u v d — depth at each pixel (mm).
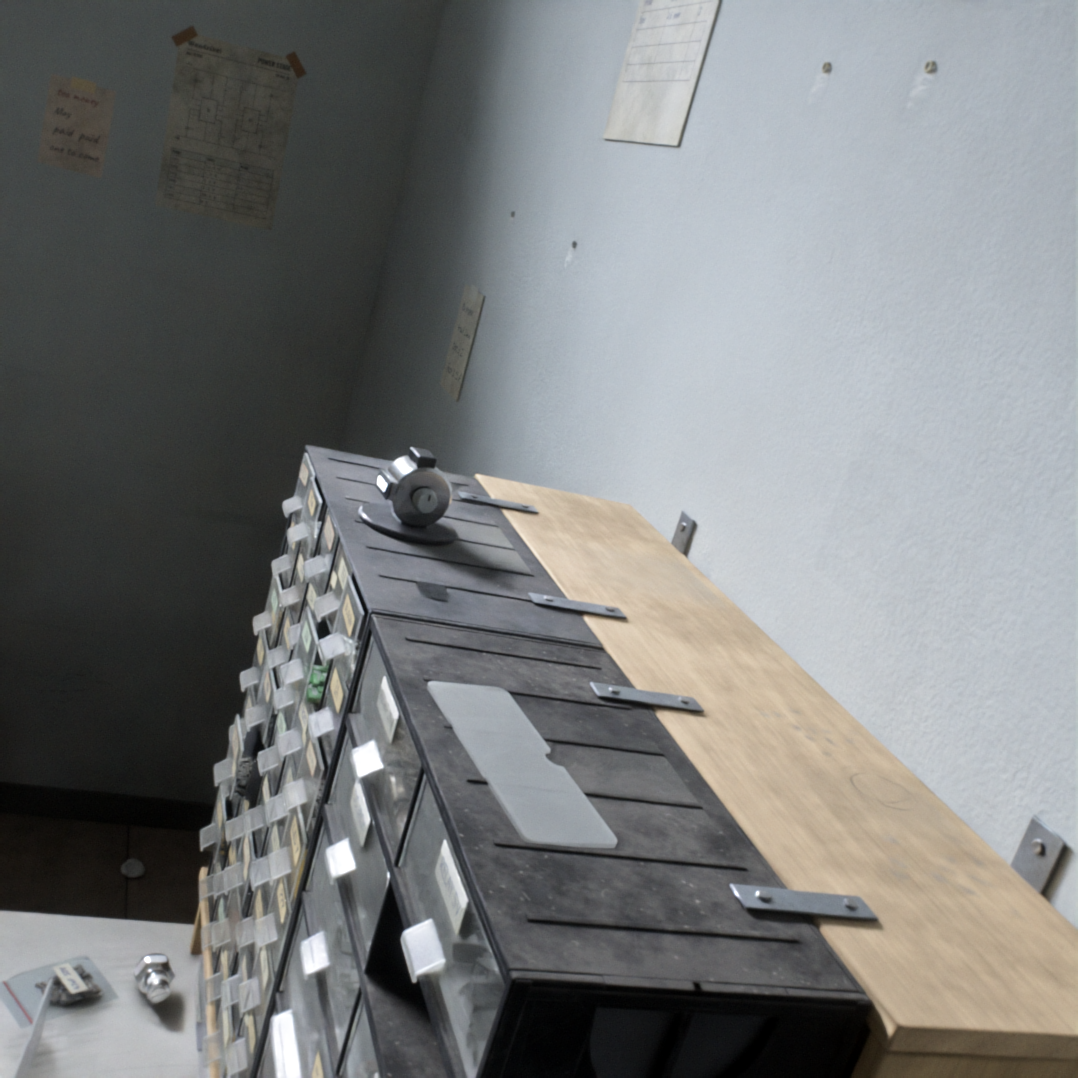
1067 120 689
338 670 810
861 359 838
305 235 2335
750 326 989
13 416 2326
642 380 1167
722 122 1097
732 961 485
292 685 946
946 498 733
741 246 1026
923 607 736
